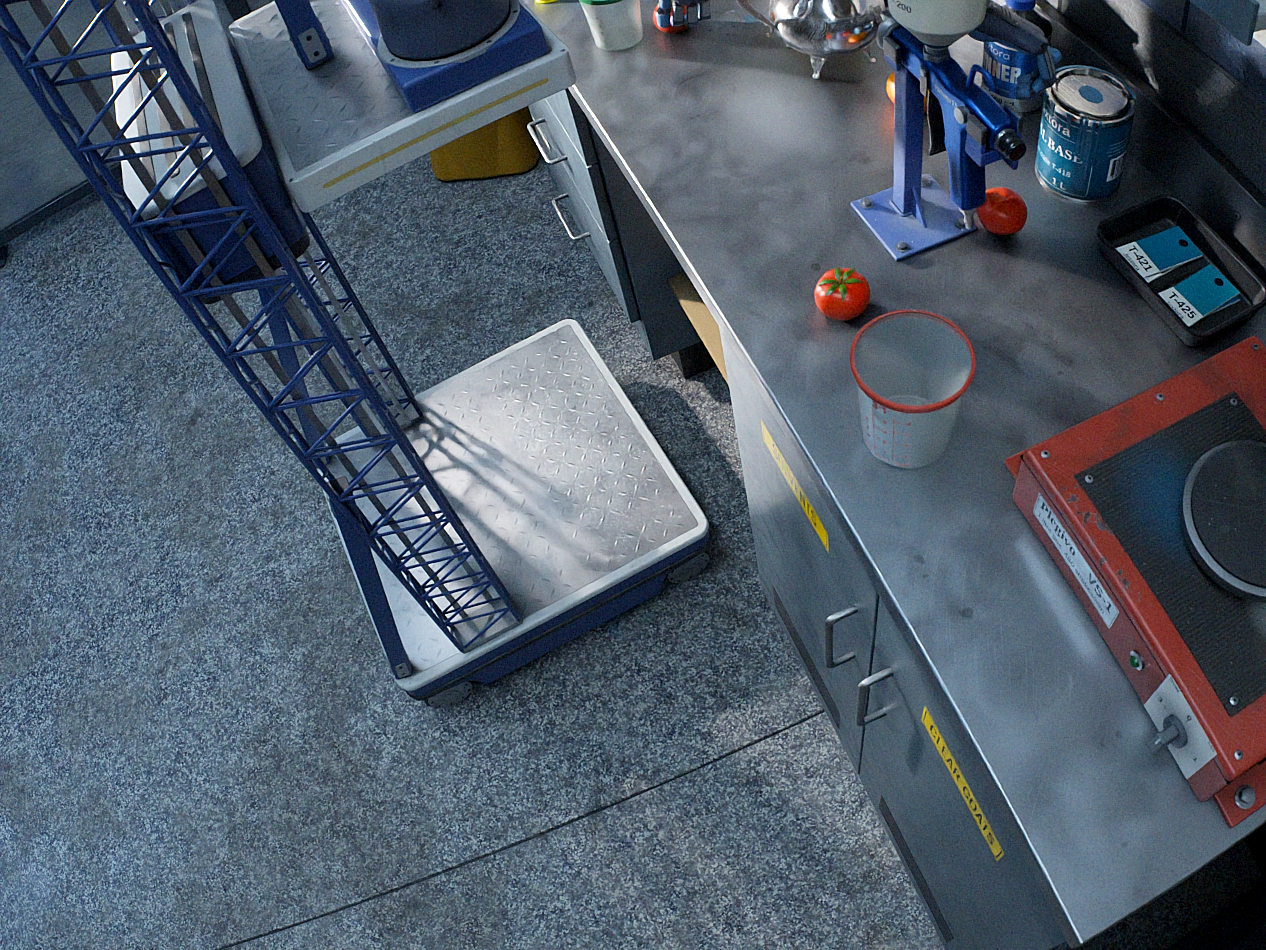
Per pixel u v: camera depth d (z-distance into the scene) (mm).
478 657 1731
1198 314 961
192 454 2318
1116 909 696
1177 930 1403
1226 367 840
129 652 2051
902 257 1076
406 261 2529
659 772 1734
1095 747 771
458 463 1933
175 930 1697
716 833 1659
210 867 1760
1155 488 790
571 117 1572
